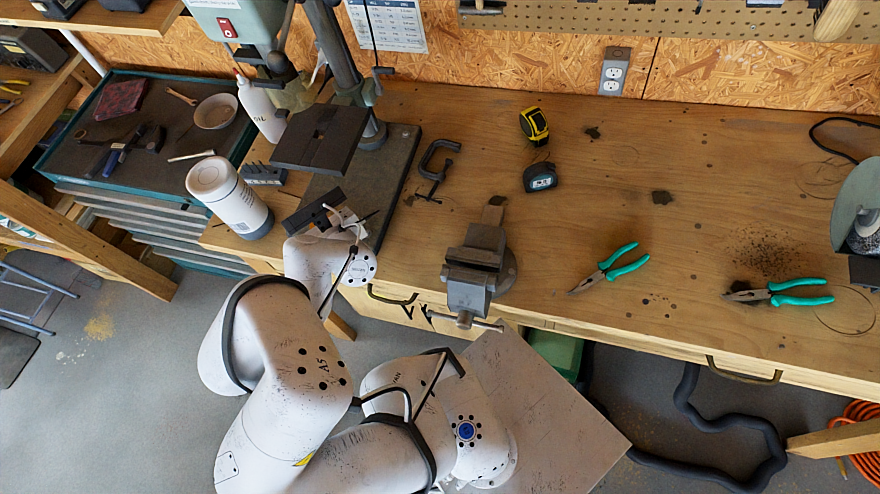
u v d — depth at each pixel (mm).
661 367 1742
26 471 1964
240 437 439
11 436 2047
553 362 1627
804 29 922
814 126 1073
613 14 997
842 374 844
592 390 1744
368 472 477
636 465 1612
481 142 1218
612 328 946
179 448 1901
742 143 1090
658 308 948
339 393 435
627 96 1206
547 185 1101
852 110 1074
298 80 865
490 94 1290
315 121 1019
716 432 1592
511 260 1032
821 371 851
